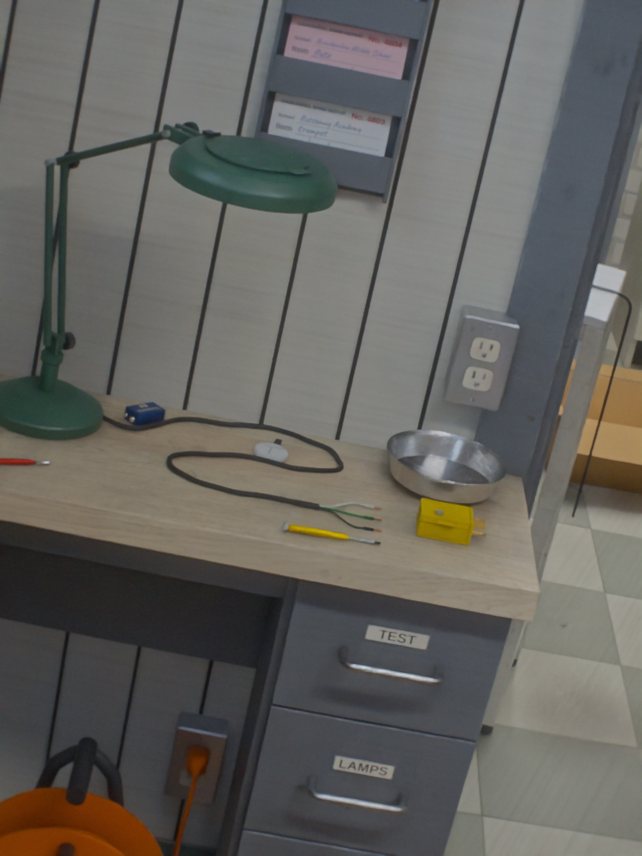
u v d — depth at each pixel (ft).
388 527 7.518
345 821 7.802
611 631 12.907
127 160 7.778
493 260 7.910
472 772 10.972
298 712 7.605
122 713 8.770
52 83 7.659
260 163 6.710
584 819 10.737
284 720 7.621
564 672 12.265
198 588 8.408
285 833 7.831
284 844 7.852
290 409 8.179
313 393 8.150
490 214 7.835
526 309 7.930
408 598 7.290
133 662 8.665
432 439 8.120
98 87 7.663
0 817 8.365
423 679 7.384
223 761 8.856
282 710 7.603
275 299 7.994
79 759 8.139
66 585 8.418
